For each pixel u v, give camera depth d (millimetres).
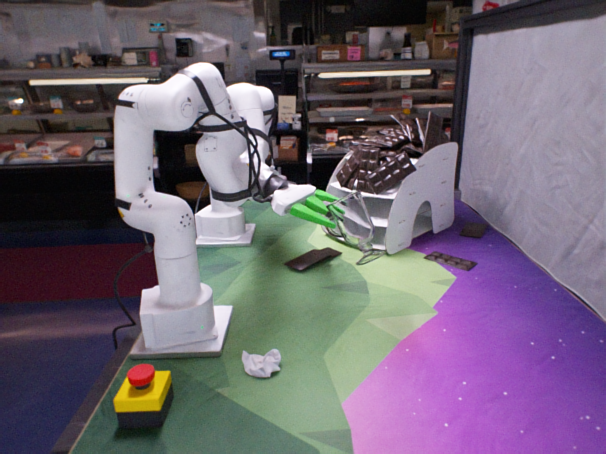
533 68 1236
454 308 1023
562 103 1101
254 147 884
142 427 710
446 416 717
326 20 9255
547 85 1166
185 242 858
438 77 4121
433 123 1359
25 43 5719
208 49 5828
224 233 1413
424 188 1355
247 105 1149
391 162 1277
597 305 993
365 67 3789
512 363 836
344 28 9321
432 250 1335
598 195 982
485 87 1553
